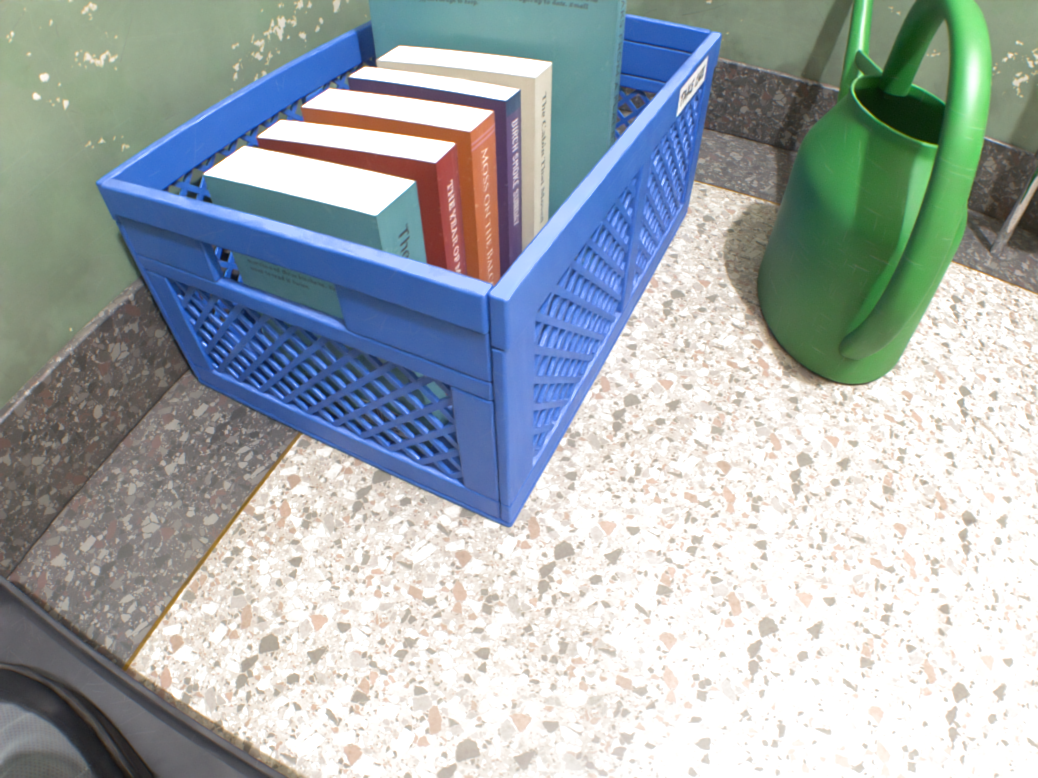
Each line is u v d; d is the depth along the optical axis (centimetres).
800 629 36.3
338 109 37.1
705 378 49.6
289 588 38.7
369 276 28.4
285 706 33.9
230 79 44.9
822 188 41.9
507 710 33.9
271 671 35.2
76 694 32.1
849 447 45.1
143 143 39.9
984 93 28.5
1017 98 56.3
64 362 38.8
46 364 38.1
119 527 41.3
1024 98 55.8
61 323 38.7
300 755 32.1
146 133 39.8
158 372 47.8
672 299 55.7
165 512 42.2
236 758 31.1
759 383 49.2
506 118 38.0
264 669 35.3
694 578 38.9
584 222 31.6
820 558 39.4
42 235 35.0
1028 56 52.4
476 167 36.5
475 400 32.1
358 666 35.6
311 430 45.2
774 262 50.9
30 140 31.6
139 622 36.8
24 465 37.7
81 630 36.2
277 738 32.7
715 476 43.7
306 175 31.7
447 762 32.1
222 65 43.5
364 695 34.5
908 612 36.5
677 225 60.9
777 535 40.6
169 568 39.4
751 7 64.3
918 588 37.5
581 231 31.6
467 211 38.8
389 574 39.4
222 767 31.1
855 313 43.5
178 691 34.1
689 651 35.9
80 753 25.4
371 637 36.7
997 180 63.3
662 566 39.5
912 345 52.1
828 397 48.2
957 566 38.3
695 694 34.2
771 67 68.7
